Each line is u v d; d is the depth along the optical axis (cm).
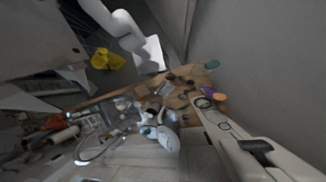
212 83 47.1
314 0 8.0
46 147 109.2
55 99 163.8
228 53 22.6
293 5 9.2
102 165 54.5
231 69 25.0
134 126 69.2
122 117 88.9
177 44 83.0
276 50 12.7
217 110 45.3
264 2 11.2
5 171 77.5
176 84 53.2
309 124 13.7
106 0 153.7
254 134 32.8
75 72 8.8
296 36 10.2
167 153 44.0
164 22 86.0
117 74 175.5
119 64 155.7
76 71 8.9
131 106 87.5
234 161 12.8
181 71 50.9
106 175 46.2
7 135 131.0
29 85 144.1
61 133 78.5
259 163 11.9
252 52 16.3
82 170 57.2
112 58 129.7
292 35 10.4
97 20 31.4
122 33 37.6
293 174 9.7
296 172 9.7
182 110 55.0
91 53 186.4
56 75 180.2
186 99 53.0
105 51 122.0
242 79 22.9
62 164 59.7
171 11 48.1
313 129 13.6
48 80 167.9
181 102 54.3
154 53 69.9
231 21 17.0
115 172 46.0
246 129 37.2
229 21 17.4
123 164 49.5
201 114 46.5
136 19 143.5
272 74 15.0
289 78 13.0
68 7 120.1
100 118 80.9
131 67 162.7
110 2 152.1
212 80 44.6
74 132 85.1
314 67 10.1
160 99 58.3
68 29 6.4
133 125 69.4
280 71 13.6
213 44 26.8
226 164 19.8
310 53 9.9
